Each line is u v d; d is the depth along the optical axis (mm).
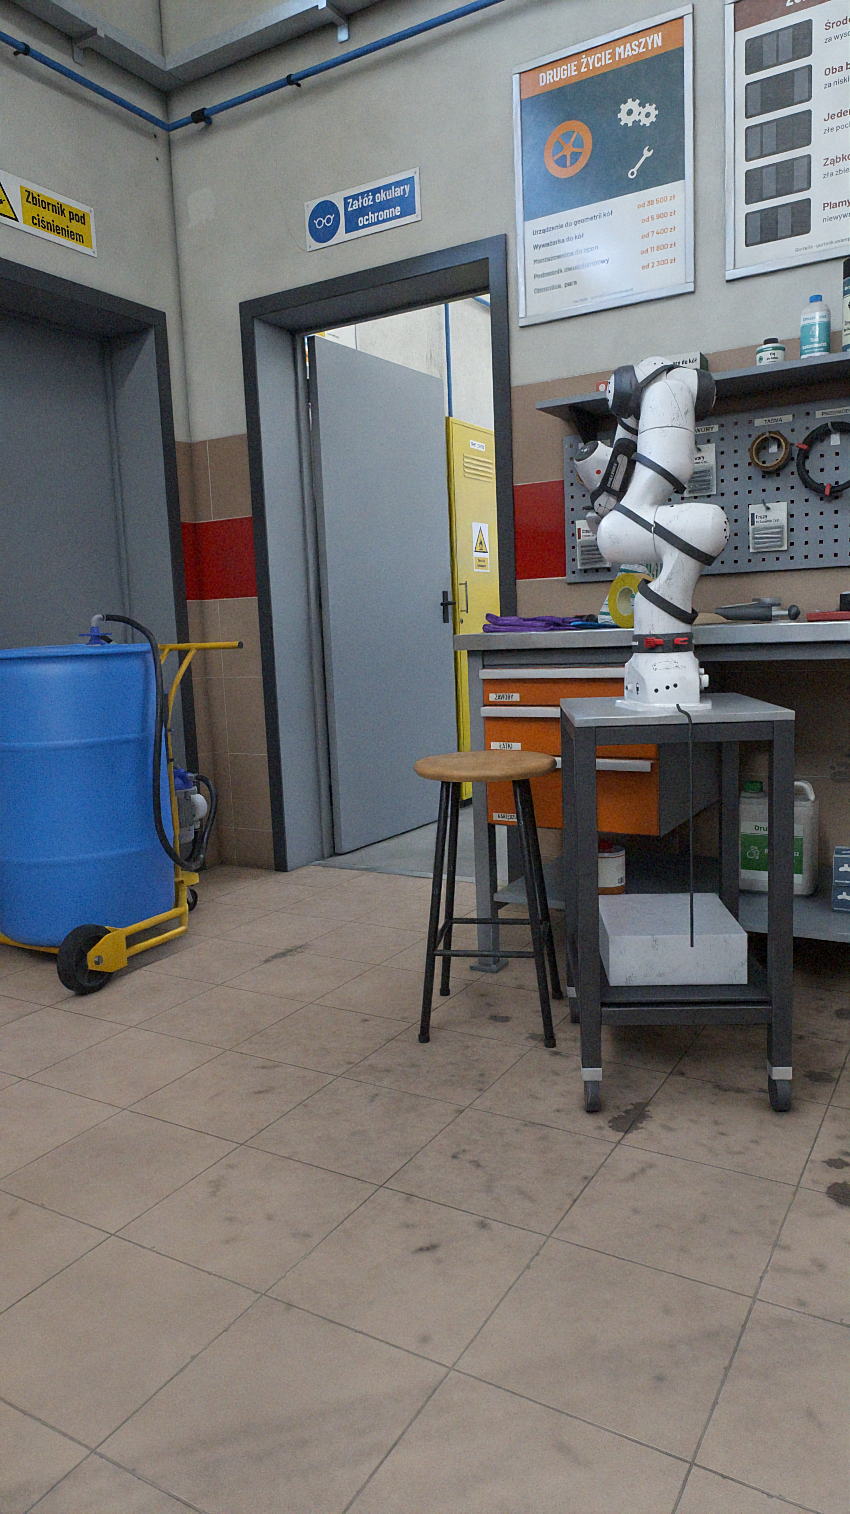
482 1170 1706
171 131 3615
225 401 3711
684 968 1916
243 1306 1388
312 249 3426
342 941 2980
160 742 2848
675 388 1919
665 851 3076
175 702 3838
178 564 3776
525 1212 1580
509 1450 1128
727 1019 1842
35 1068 2186
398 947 2903
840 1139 1757
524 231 3033
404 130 3196
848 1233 1493
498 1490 1077
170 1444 1156
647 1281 1404
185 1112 1957
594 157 2896
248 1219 1592
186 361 3779
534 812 2540
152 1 3590
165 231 3680
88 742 2699
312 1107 1956
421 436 4471
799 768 2840
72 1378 1266
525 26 2953
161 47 3634
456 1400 1204
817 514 2711
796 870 2488
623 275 2900
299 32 3316
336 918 3218
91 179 3384
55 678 2663
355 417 4058
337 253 3382
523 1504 1059
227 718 3913
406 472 4382
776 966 1820
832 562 2708
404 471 4368
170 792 3201
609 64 2839
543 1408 1186
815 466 2697
